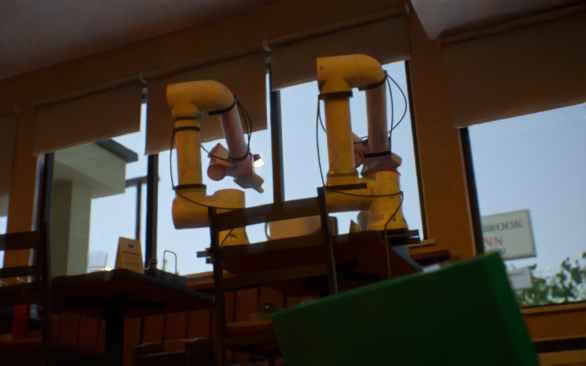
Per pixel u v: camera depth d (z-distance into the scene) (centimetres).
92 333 409.8
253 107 423.2
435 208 364.6
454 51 385.3
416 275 109.9
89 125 467.8
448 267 105.4
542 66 363.7
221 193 262.8
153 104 453.0
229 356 371.5
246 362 344.1
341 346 123.4
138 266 280.7
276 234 274.0
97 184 809.1
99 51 485.9
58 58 491.9
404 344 113.3
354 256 253.8
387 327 115.5
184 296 304.9
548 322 328.3
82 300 301.0
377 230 245.0
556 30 367.1
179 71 453.5
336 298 122.8
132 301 308.7
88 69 485.4
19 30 457.8
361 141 280.1
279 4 440.6
